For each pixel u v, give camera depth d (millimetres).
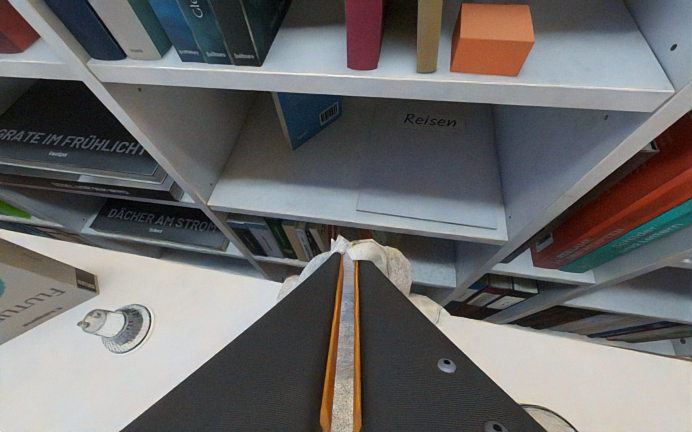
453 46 229
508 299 681
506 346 309
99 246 908
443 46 245
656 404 276
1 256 271
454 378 52
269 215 486
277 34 272
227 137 531
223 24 222
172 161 400
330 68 241
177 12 222
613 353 299
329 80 240
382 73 233
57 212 724
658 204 323
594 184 289
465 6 223
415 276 659
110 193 510
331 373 56
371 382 53
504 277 641
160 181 474
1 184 610
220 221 543
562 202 322
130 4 228
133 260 391
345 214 462
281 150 540
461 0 278
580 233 410
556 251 458
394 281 145
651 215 342
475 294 707
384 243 541
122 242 923
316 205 474
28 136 516
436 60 219
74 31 249
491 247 481
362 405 51
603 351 300
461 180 471
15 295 304
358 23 205
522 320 832
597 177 280
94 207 817
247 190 500
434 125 535
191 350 329
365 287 87
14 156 493
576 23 247
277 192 493
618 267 457
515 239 410
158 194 481
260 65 248
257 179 510
